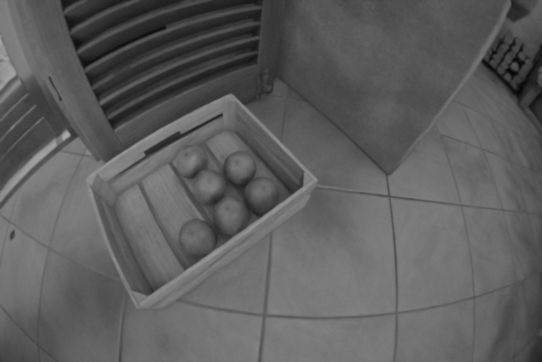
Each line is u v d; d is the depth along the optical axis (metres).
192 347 0.353
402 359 0.375
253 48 0.555
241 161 0.492
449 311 0.439
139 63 0.354
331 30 0.500
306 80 0.677
